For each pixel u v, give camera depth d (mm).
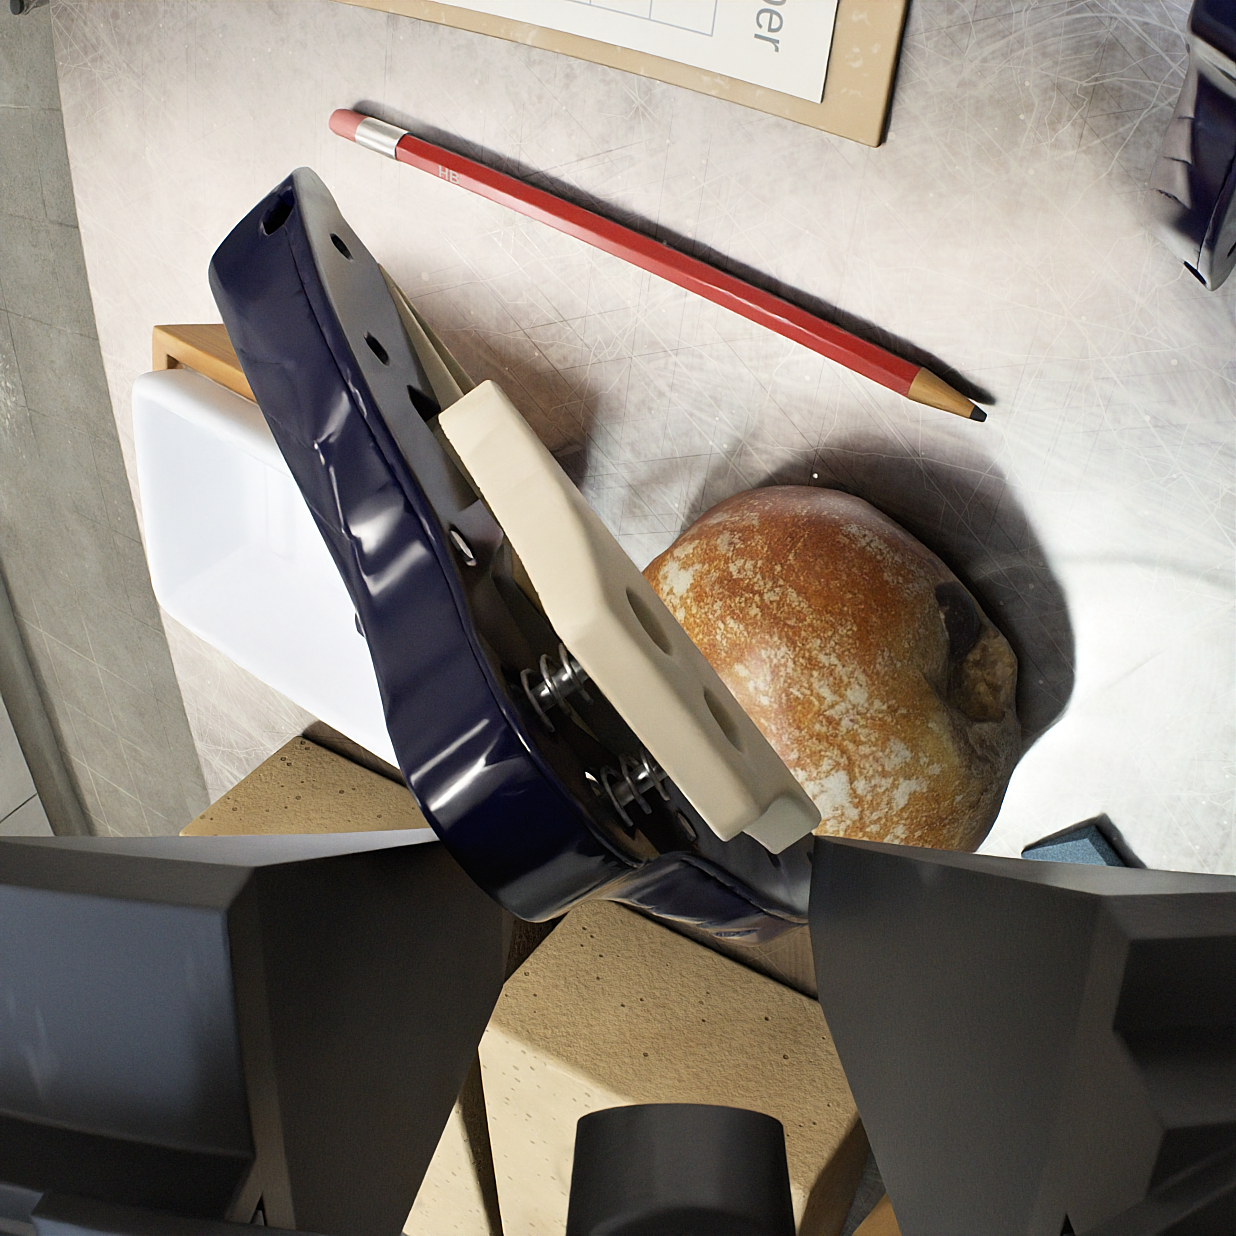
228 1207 70
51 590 2585
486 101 292
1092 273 237
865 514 279
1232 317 225
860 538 273
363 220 333
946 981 101
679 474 320
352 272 150
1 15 1752
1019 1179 85
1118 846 303
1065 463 261
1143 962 71
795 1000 394
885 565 270
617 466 329
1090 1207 71
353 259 154
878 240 258
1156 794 289
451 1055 121
